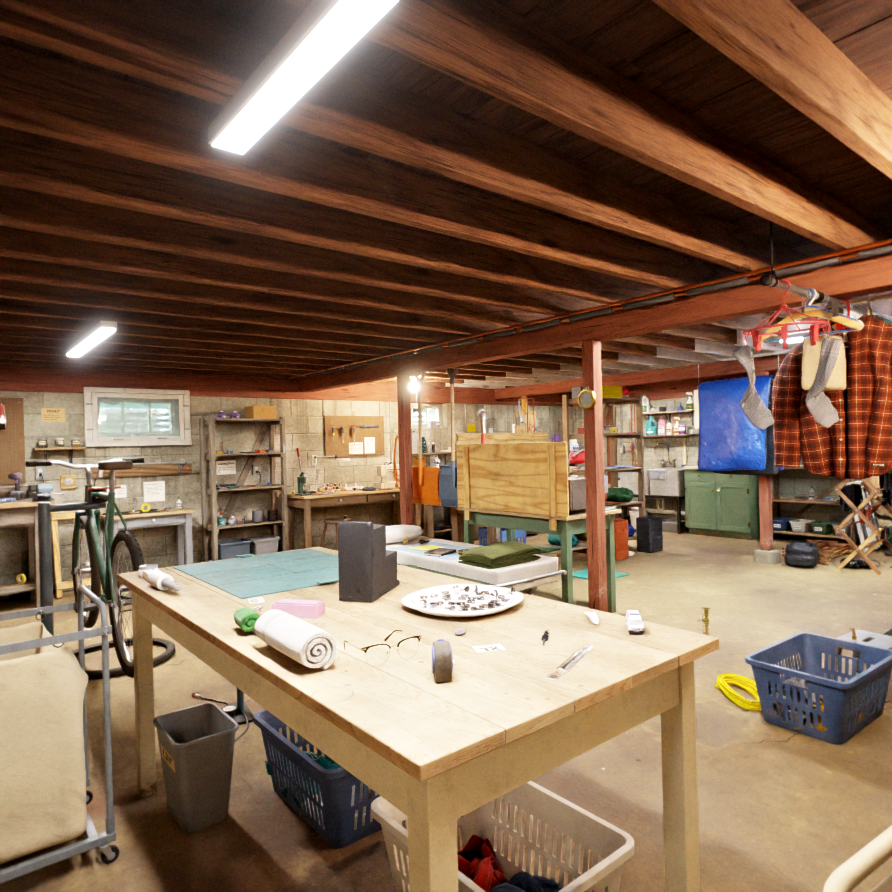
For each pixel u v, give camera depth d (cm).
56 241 261.2
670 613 458.3
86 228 232.4
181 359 565.0
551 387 846.5
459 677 121.6
